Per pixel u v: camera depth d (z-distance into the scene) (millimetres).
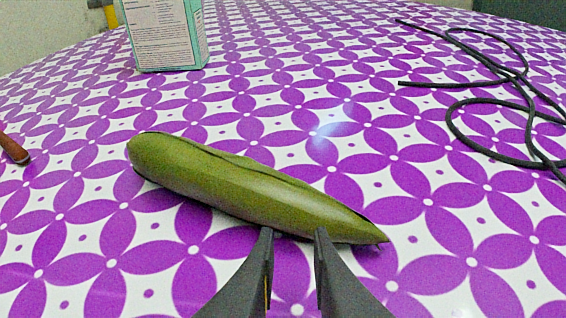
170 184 196
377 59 397
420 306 147
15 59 678
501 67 360
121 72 424
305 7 657
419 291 153
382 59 396
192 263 176
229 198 177
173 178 192
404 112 290
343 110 297
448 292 151
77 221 205
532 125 264
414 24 529
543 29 541
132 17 362
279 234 189
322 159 242
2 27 626
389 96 315
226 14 649
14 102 388
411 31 494
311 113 296
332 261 102
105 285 165
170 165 191
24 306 154
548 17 1600
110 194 225
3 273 171
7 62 664
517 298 142
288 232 175
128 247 186
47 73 467
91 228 199
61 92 392
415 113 287
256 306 81
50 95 388
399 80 332
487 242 171
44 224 204
